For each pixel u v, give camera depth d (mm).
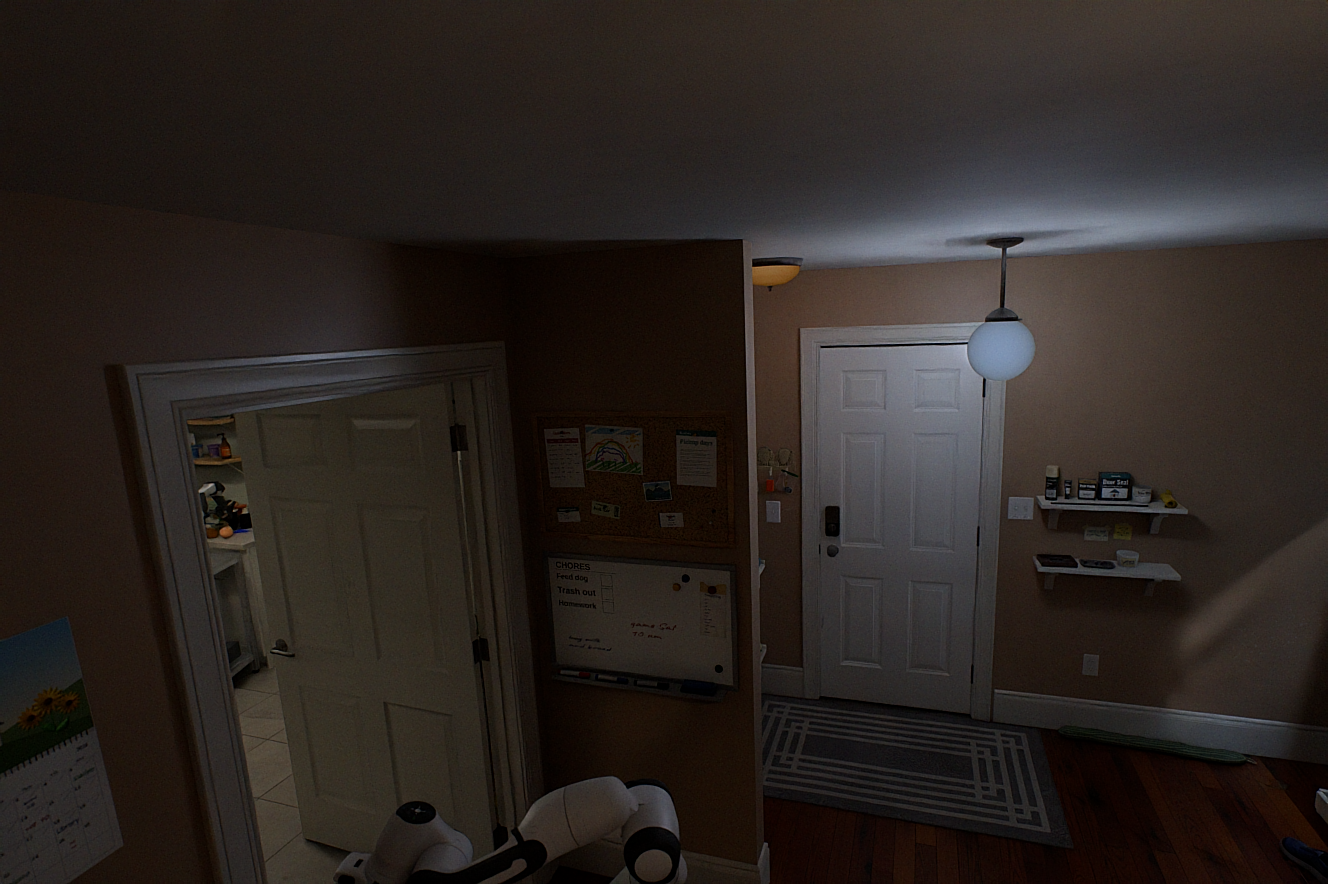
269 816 3268
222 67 658
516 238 1956
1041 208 1776
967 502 3637
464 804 2708
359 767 2884
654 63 694
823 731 3763
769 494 3969
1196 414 3239
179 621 1371
